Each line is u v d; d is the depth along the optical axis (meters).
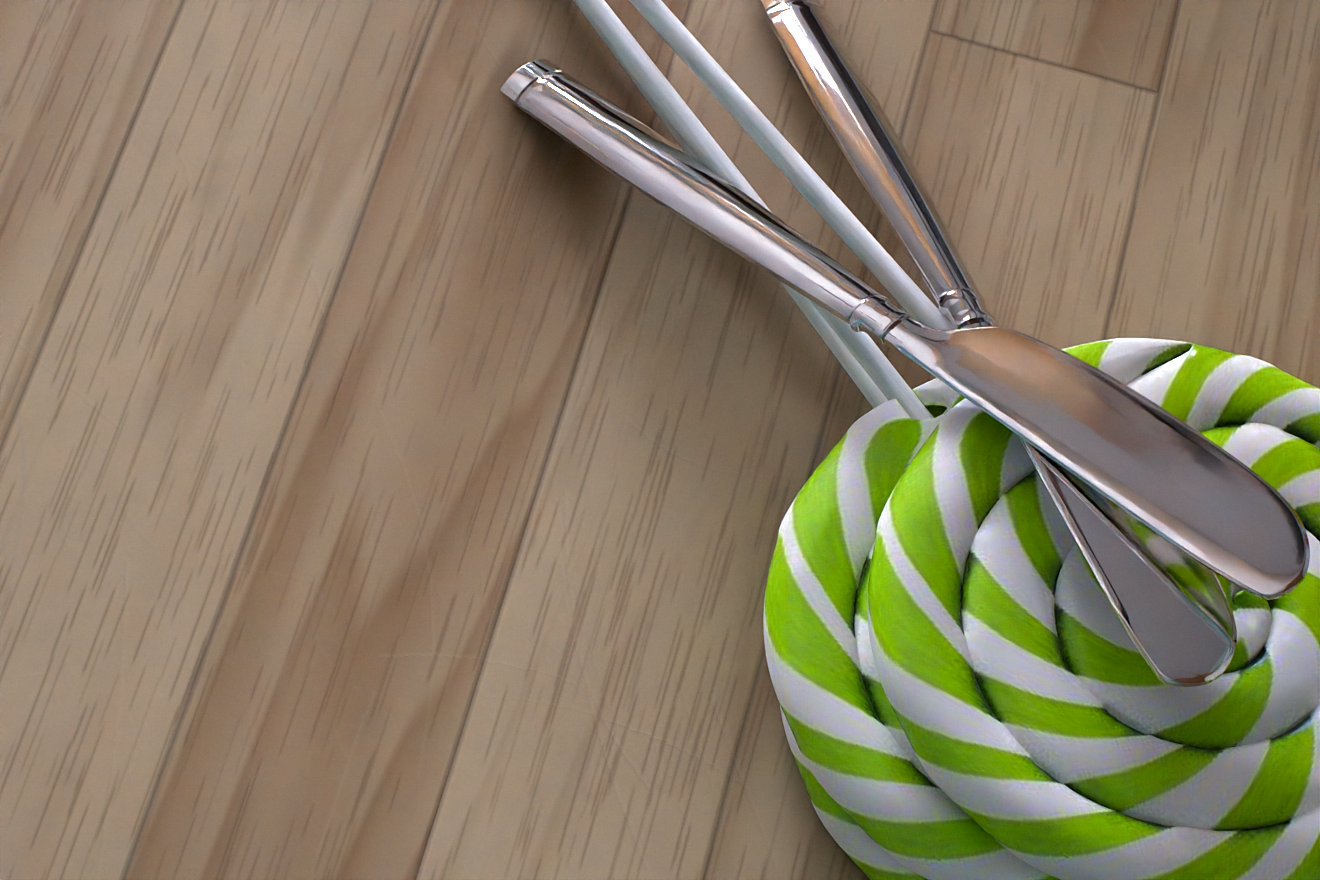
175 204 0.547
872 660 0.497
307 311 0.540
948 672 0.484
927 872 0.486
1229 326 0.558
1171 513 0.481
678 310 0.548
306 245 0.546
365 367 0.537
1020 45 0.581
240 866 0.494
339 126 0.558
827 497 0.509
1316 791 0.481
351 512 0.524
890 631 0.488
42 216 0.544
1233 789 0.480
